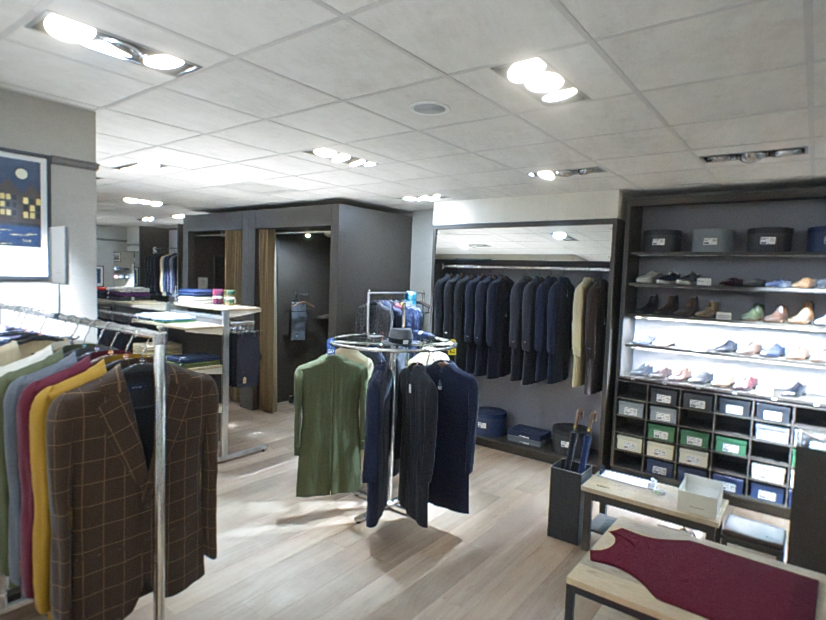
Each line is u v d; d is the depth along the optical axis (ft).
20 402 5.022
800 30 5.569
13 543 5.329
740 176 12.969
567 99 8.046
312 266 24.604
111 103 8.916
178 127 10.293
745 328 14.872
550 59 6.521
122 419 4.982
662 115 8.524
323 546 11.336
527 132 9.783
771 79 6.903
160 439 5.039
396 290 21.484
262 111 9.077
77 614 4.867
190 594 9.502
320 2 5.338
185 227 24.843
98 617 5.008
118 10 5.658
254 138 10.955
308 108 8.813
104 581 5.026
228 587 9.753
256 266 21.763
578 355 15.921
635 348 16.694
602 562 6.101
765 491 13.659
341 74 7.261
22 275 8.707
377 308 18.570
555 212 16.513
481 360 18.191
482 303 17.871
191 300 17.223
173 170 14.898
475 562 10.917
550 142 10.406
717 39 5.840
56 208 9.050
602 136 9.870
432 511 13.219
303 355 24.553
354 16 5.615
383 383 11.102
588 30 5.740
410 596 9.680
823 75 6.713
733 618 5.131
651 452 15.315
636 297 16.566
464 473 11.842
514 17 5.512
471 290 18.114
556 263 18.187
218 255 26.389
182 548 5.626
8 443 5.223
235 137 10.929
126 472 5.077
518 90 7.628
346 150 11.725
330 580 10.093
